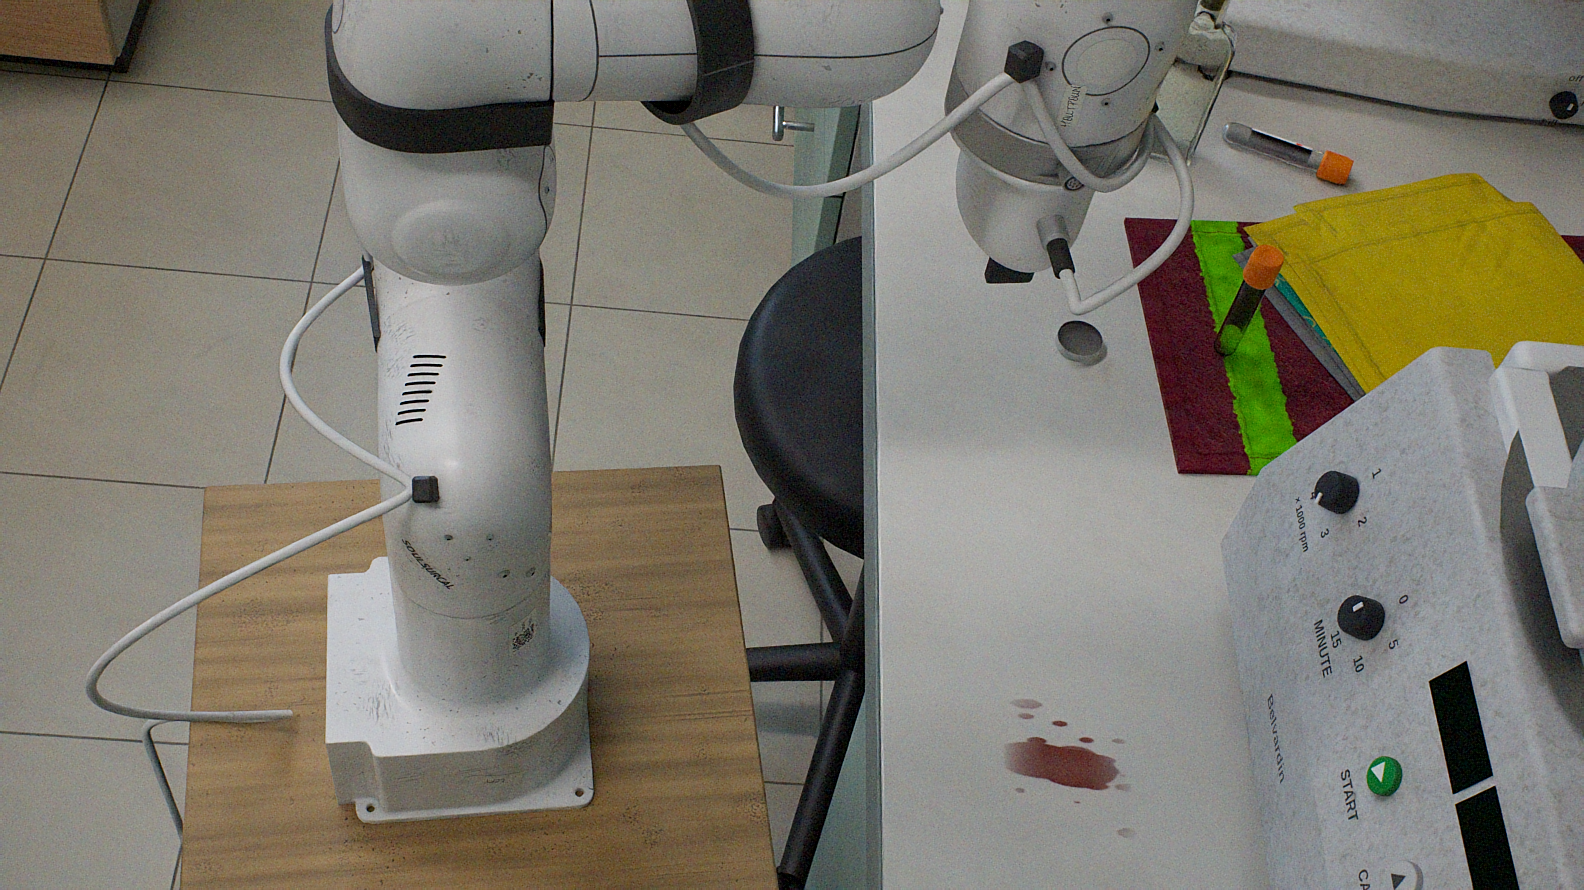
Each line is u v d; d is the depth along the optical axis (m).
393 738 0.949
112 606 1.840
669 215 2.245
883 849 0.812
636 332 2.130
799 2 0.602
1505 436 0.763
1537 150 1.141
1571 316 1.029
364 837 0.994
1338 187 1.099
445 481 0.809
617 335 2.124
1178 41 0.646
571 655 0.991
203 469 1.949
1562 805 0.664
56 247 2.102
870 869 0.829
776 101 0.635
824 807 1.709
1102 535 0.927
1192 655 0.891
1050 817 0.830
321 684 1.045
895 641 0.875
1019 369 0.985
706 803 1.030
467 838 1.001
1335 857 0.746
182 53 2.310
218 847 0.981
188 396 2.002
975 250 1.033
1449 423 0.769
